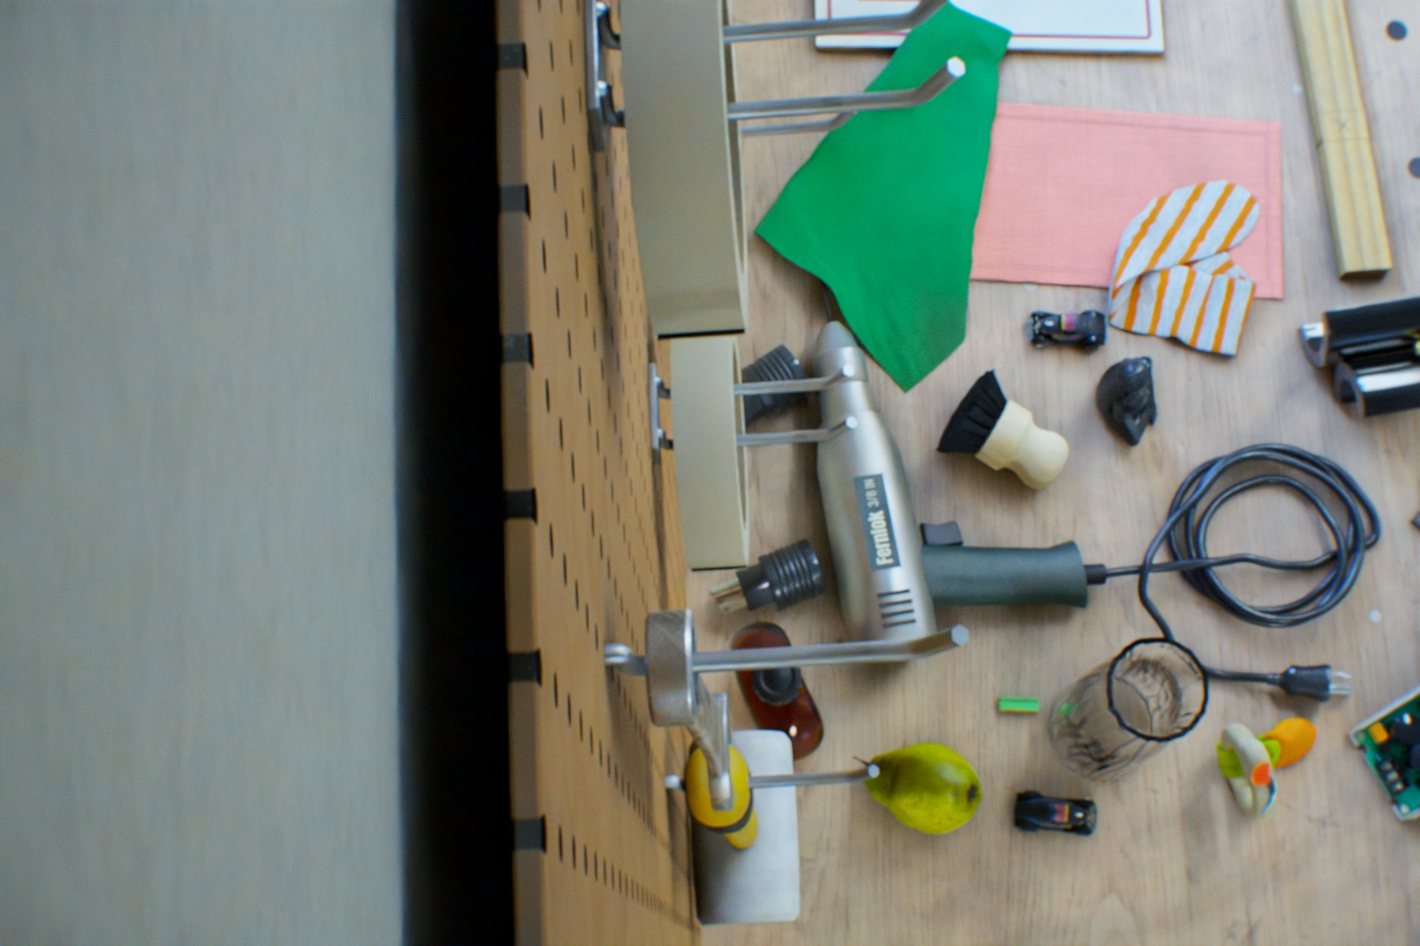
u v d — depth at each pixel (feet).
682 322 1.752
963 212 4.970
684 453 2.668
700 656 1.566
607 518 1.627
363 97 0.993
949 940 4.604
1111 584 4.798
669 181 1.627
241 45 0.732
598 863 1.334
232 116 0.715
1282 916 4.604
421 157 1.186
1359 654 4.749
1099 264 4.979
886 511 4.641
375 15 1.038
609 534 1.644
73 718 0.510
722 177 1.625
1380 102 5.089
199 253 0.661
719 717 2.049
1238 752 4.495
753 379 4.785
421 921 1.047
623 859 1.610
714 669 1.567
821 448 4.753
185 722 0.617
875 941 4.606
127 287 0.577
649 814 2.098
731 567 2.856
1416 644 4.752
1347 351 4.755
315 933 0.786
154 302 0.605
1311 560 4.779
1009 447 4.719
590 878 1.258
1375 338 4.738
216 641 0.660
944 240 4.964
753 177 5.055
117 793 0.543
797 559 4.686
